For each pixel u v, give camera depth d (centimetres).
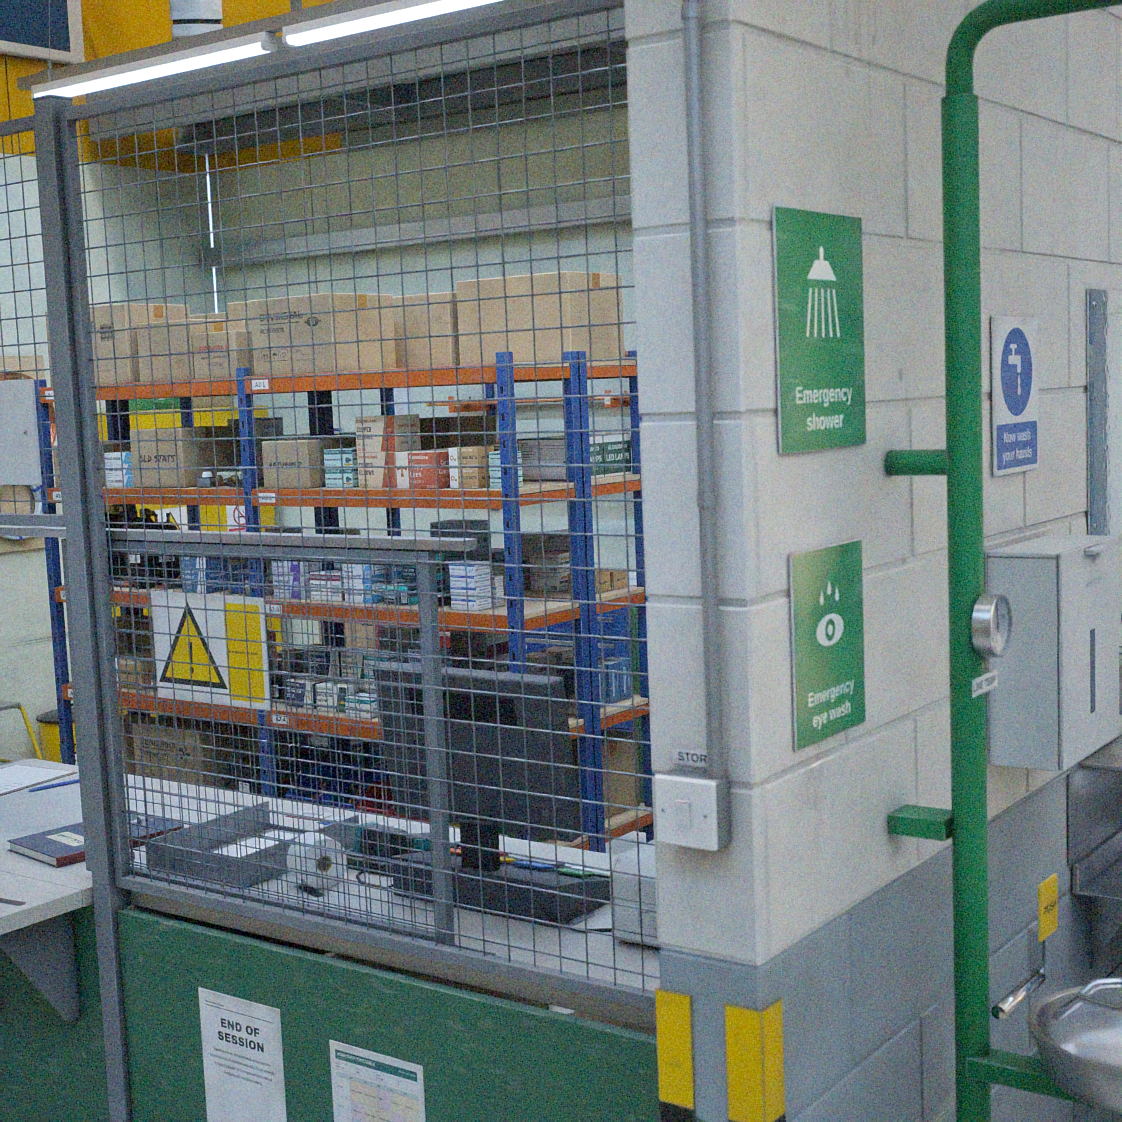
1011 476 261.2
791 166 197.9
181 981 298.2
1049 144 270.5
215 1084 295.5
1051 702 248.2
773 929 200.3
